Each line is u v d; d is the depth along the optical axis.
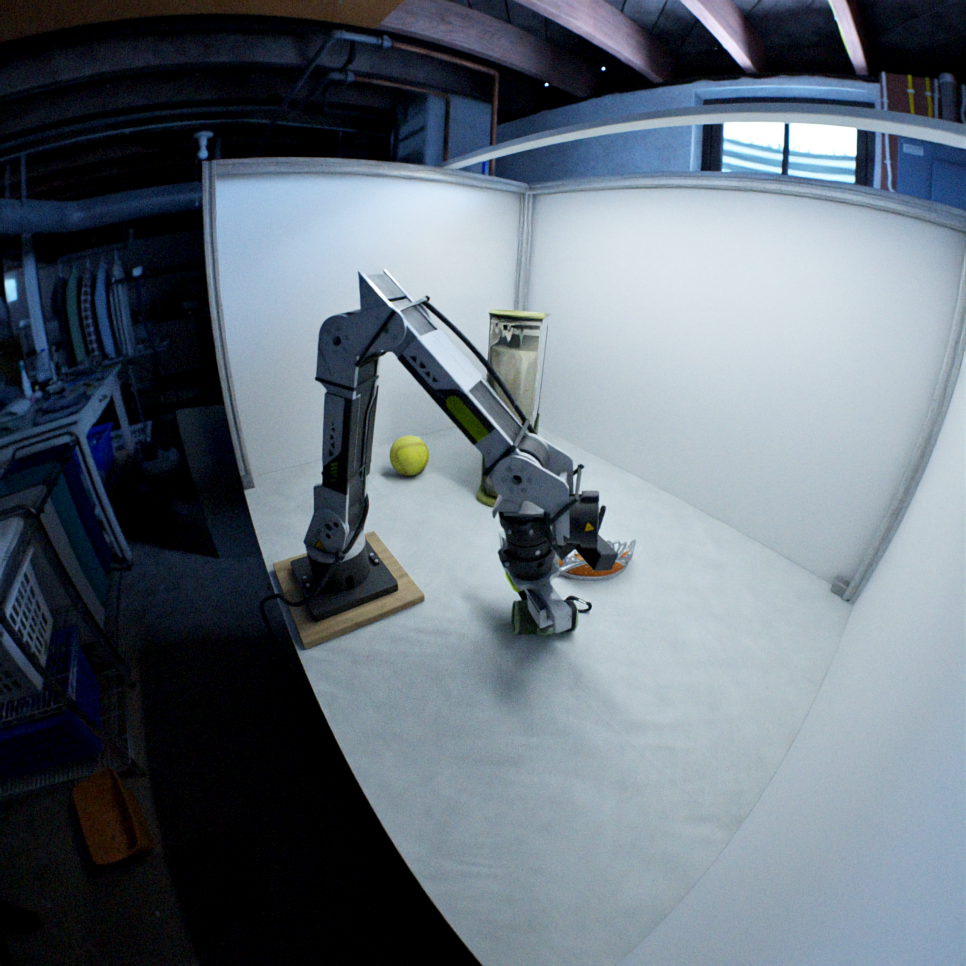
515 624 0.581
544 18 0.981
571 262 1.024
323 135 2.089
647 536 0.811
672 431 0.922
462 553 0.749
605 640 0.575
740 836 0.277
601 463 1.103
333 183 0.771
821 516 0.661
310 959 0.540
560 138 0.598
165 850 0.696
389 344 0.406
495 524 0.834
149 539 2.000
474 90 1.467
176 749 1.016
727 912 0.153
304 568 0.641
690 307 0.796
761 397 0.721
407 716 0.456
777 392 0.690
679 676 0.510
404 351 0.404
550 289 1.115
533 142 0.637
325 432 0.478
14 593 0.643
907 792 0.094
